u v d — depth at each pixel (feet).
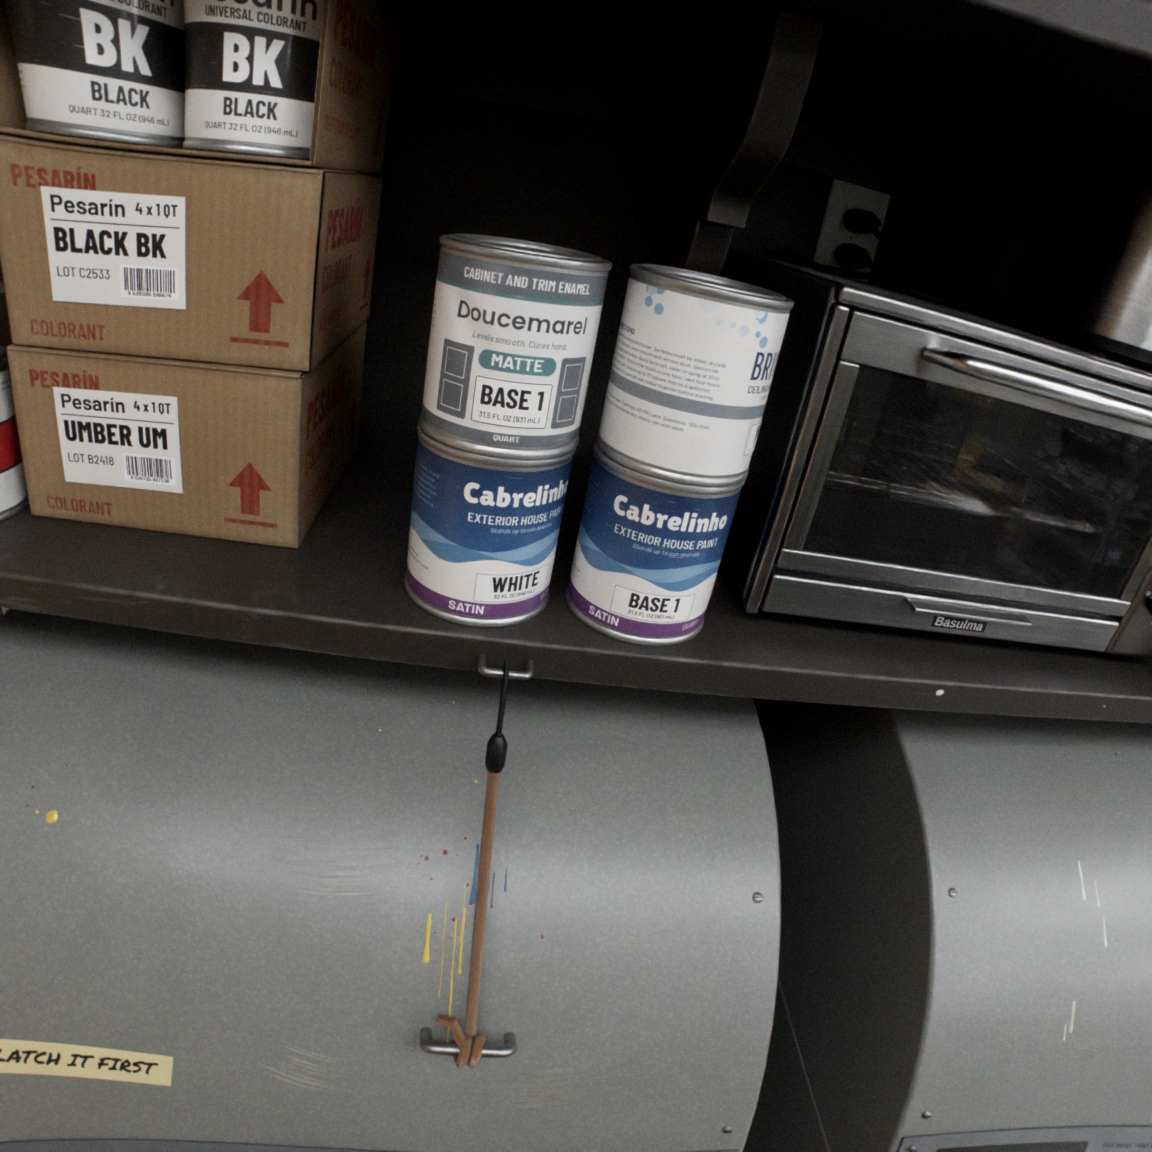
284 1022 1.492
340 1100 1.507
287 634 1.564
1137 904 1.922
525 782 1.810
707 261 1.914
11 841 1.473
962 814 1.971
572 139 2.264
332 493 2.115
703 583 1.670
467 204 2.341
